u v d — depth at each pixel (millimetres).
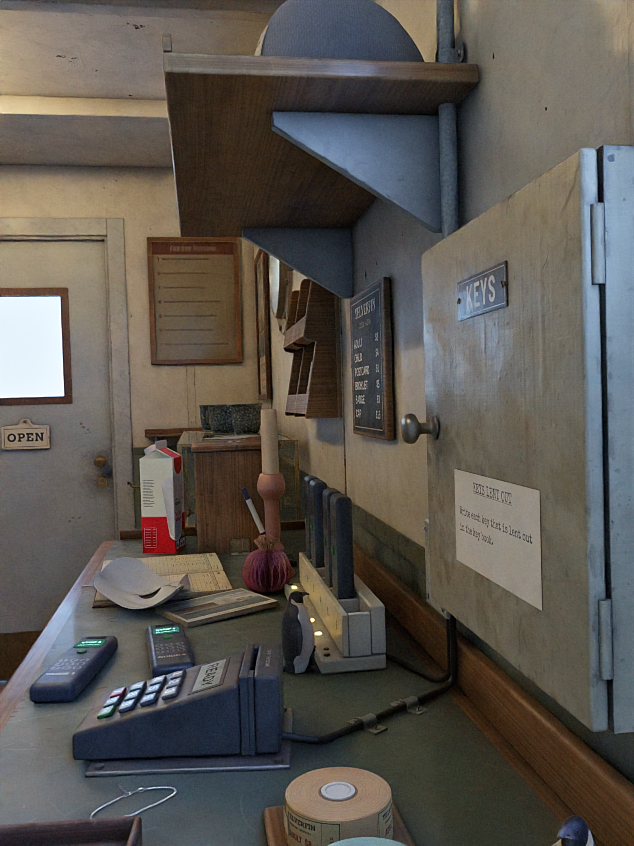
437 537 644
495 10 693
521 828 546
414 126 807
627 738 517
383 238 1126
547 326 430
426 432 634
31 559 3418
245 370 3502
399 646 952
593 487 393
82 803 599
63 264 3409
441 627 863
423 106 787
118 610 1158
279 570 1224
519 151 653
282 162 958
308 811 502
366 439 1287
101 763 649
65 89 2553
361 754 667
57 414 3420
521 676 687
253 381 3509
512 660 496
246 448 1558
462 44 764
